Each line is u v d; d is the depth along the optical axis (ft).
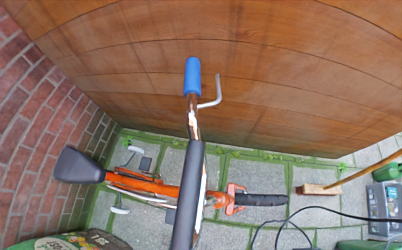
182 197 0.484
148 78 1.466
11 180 0.912
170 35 0.943
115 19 0.823
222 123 2.110
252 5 0.639
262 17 0.691
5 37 0.628
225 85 1.361
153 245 2.040
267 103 1.461
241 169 2.681
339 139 1.731
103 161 2.830
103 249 1.487
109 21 0.836
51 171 1.559
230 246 1.983
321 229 1.882
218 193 0.919
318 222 1.963
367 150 2.498
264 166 2.667
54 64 1.399
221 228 2.161
